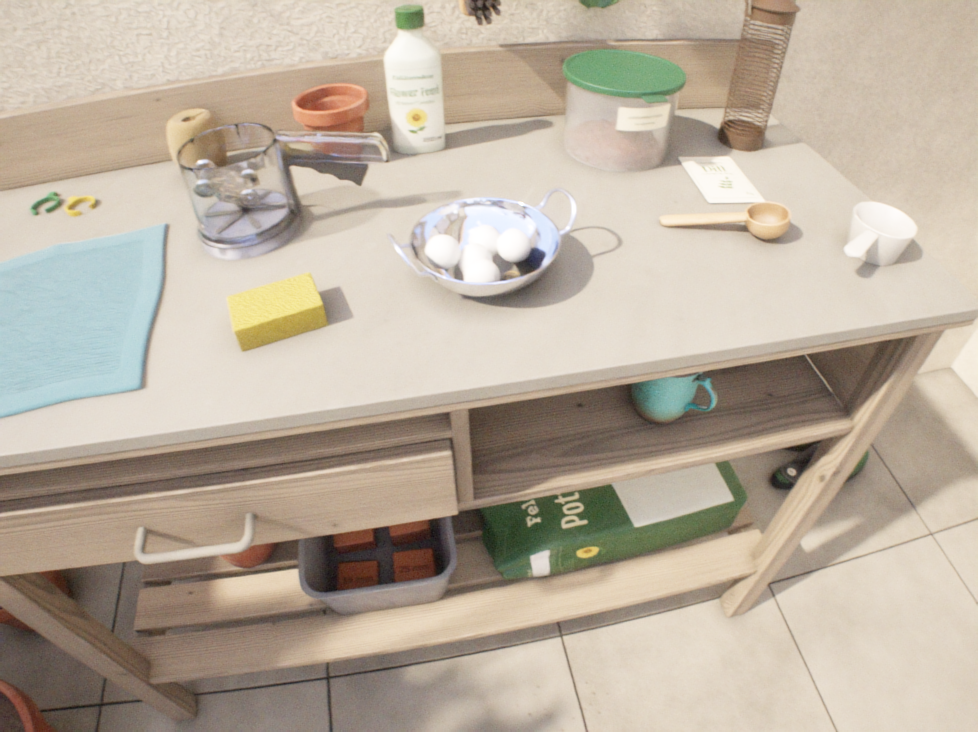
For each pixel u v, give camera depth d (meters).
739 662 1.169
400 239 0.677
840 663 1.155
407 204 0.729
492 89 0.864
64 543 0.592
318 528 0.657
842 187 0.779
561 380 0.540
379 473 0.607
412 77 0.745
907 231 0.648
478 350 0.554
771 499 1.444
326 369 0.537
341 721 1.093
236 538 0.642
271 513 0.621
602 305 0.598
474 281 0.581
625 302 0.602
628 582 1.079
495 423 0.789
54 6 0.682
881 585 1.272
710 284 0.623
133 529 0.596
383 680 1.152
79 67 0.742
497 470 0.738
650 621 1.239
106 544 0.606
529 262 0.638
